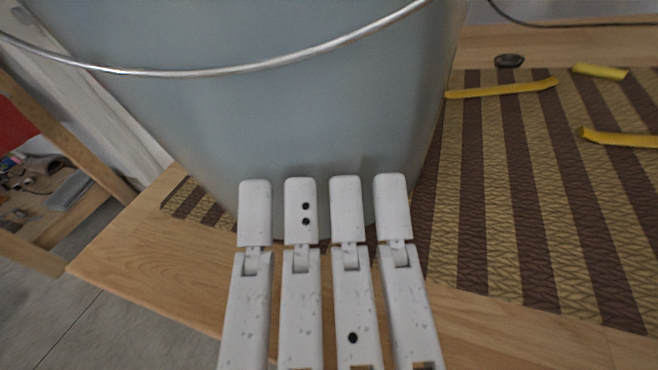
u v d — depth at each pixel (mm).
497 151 236
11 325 1186
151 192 288
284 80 92
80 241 1474
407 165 166
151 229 250
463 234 188
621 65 297
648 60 295
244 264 104
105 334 1082
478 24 459
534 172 213
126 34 81
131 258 230
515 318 151
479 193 209
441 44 115
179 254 224
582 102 260
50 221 1292
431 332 88
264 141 113
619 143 213
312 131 112
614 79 274
